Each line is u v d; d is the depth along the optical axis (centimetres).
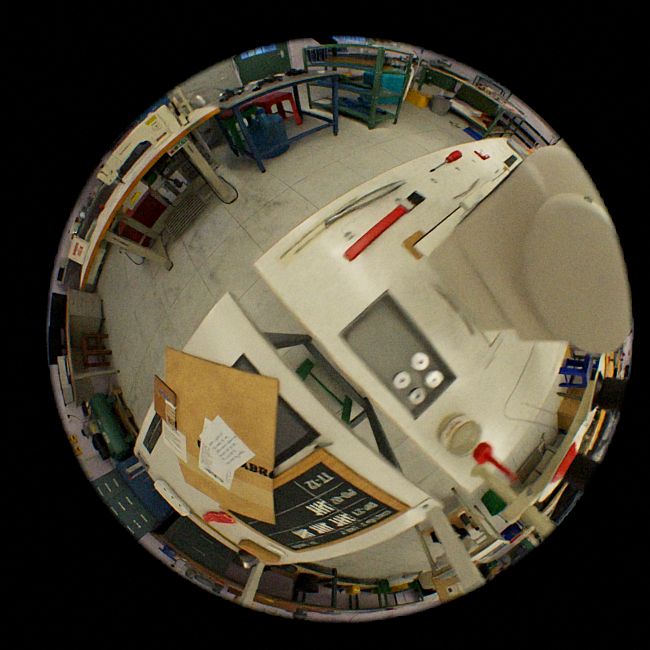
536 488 8.2
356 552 91.9
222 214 102.1
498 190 6.9
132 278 101.3
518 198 5.8
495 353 23.0
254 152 79.8
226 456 22.0
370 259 23.5
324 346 23.2
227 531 21.5
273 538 21.0
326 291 23.4
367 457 22.6
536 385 22.8
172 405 21.8
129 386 97.8
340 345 23.2
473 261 14.0
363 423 97.5
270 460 21.9
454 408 22.8
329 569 89.5
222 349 23.2
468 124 109.4
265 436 22.2
